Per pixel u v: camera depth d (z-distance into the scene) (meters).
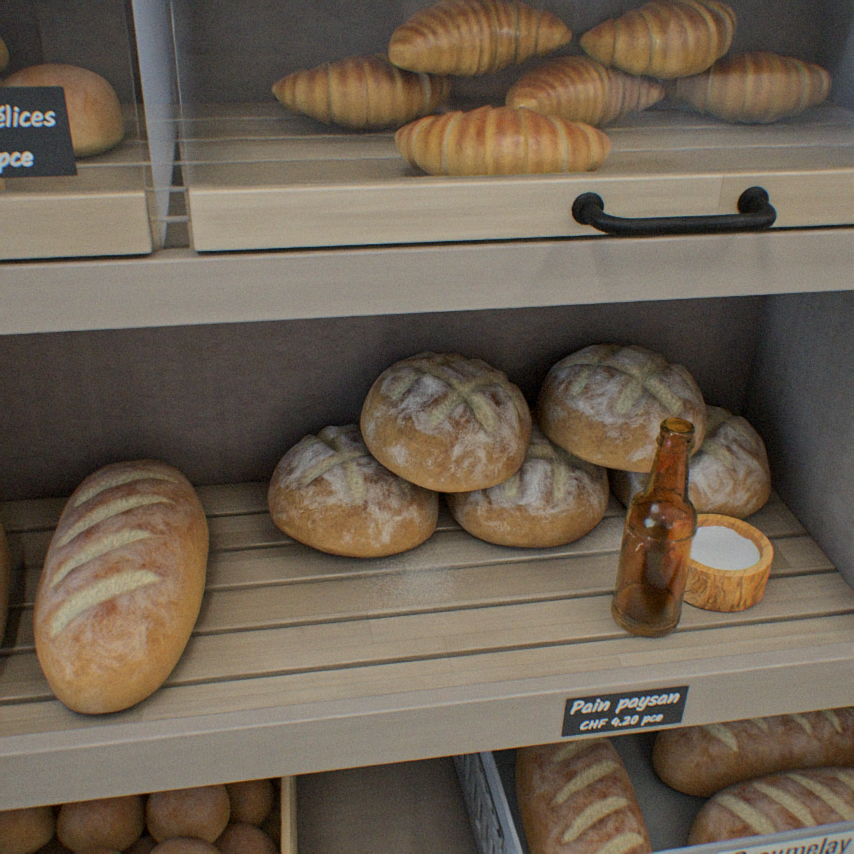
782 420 1.034
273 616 0.882
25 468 1.005
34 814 1.063
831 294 0.930
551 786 1.120
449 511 1.017
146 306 0.569
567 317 1.023
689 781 1.194
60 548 0.822
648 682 0.799
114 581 0.787
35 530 0.980
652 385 0.933
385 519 0.913
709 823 1.117
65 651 0.759
